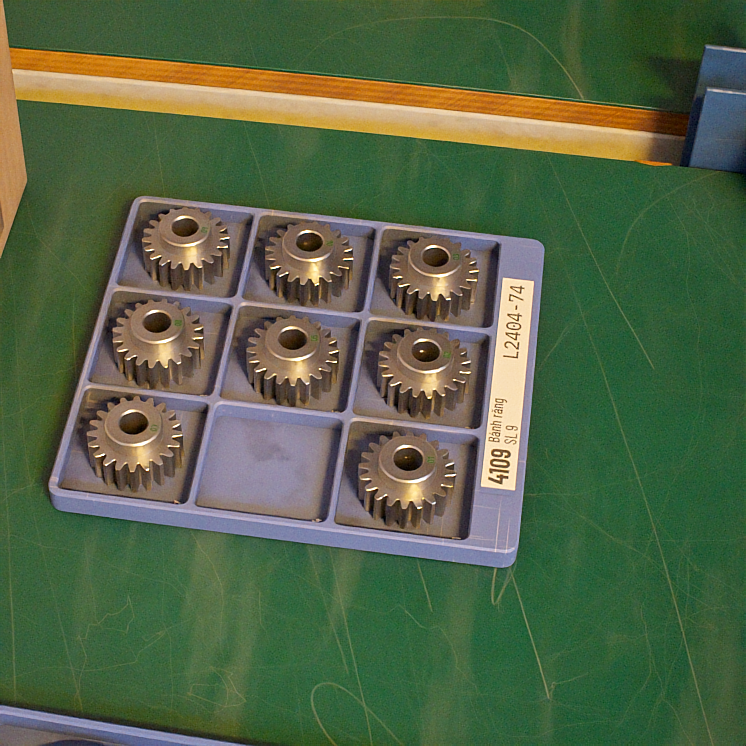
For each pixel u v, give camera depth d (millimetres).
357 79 769
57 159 734
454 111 775
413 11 797
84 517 620
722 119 715
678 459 637
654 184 726
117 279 680
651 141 769
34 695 575
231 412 643
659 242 705
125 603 598
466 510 619
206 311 677
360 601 598
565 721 569
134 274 689
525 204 718
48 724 559
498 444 628
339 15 794
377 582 603
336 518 617
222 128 746
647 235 708
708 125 718
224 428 641
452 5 800
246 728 568
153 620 593
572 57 777
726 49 721
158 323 658
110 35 785
